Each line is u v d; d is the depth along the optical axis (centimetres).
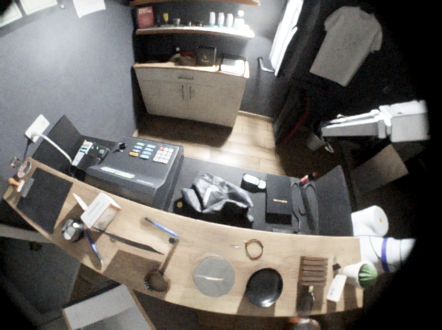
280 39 95.4
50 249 109.2
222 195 72.8
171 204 71.2
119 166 63.4
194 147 182.0
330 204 57.5
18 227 52.8
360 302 23.3
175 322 50.7
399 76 75.5
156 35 138.7
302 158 172.3
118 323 46.4
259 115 202.3
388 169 100.8
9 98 43.2
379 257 31.2
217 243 41.0
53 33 53.4
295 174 160.3
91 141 93.0
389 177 99.1
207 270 27.2
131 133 178.2
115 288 44.2
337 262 33.2
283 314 27.2
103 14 80.7
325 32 89.5
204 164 83.1
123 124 157.2
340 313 70.7
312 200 69.4
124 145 70.6
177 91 159.8
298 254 37.0
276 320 80.2
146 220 44.8
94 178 53.4
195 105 171.5
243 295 31.9
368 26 58.2
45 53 54.2
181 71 137.4
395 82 82.2
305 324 71.6
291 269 34.7
